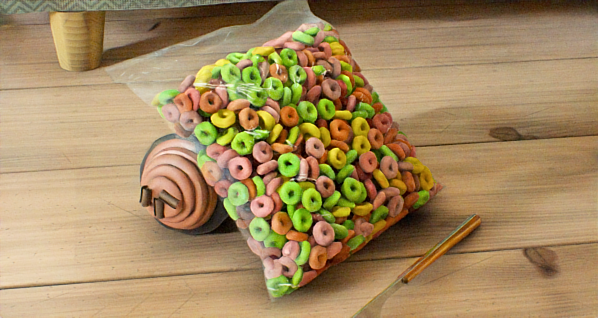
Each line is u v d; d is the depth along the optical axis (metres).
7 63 1.037
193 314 0.698
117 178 0.847
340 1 1.187
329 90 0.754
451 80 1.010
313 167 0.718
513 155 0.884
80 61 1.015
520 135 0.915
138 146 0.893
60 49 1.015
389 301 0.712
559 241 0.774
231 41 1.087
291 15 1.148
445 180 0.848
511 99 0.976
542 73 1.025
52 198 0.820
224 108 0.732
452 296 0.717
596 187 0.840
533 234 0.781
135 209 0.807
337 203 0.728
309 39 0.769
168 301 0.710
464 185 0.841
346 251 0.726
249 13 1.153
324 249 0.709
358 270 0.742
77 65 1.017
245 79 0.725
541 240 0.775
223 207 0.755
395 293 0.719
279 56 0.746
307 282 0.713
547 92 0.989
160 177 0.745
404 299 0.714
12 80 1.003
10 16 1.142
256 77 0.730
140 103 0.963
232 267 0.743
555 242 0.773
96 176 0.849
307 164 0.716
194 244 0.767
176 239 0.772
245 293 0.718
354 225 0.732
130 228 0.785
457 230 0.765
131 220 0.794
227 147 0.739
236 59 0.735
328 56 0.773
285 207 0.720
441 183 0.844
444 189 0.836
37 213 0.801
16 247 0.762
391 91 0.988
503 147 0.896
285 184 0.706
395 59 1.050
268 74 0.738
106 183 0.840
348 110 0.763
